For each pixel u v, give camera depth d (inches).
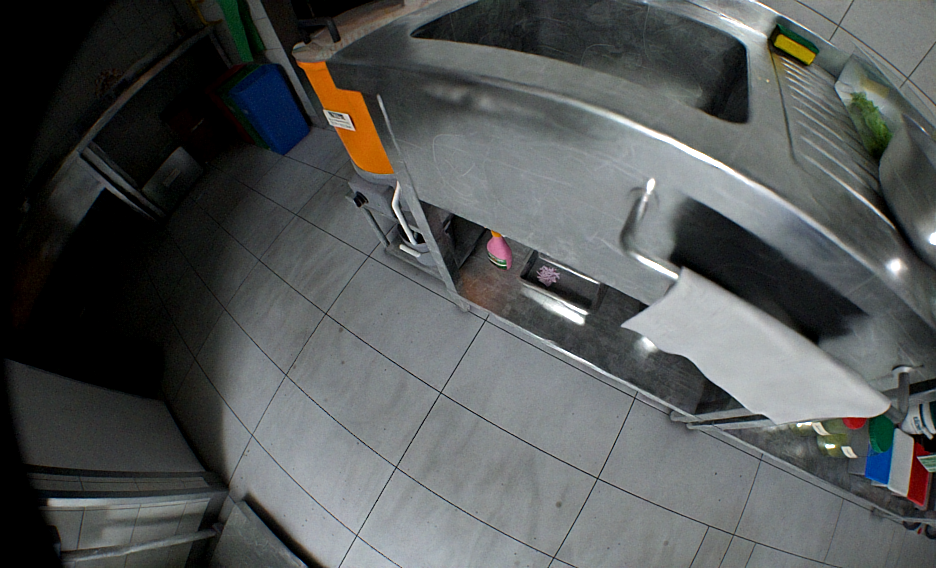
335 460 35.20
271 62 45.46
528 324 35.55
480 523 33.13
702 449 36.44
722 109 14.59
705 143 7.89
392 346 41.52
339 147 58.45
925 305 6.01
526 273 37.13
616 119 8.24
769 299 12.02
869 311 7.61
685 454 36.28
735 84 13.23
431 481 34.94
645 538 32.20
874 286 6.82
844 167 8.74
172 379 37.42
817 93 11.97
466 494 34.49
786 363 9.79
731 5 14.74
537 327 35.42
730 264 11.88
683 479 35.01
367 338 41.87
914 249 6.87
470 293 36.92
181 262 47.42
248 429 35.69
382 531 32.03
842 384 8.67
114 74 22.11
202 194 55.74
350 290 44.74
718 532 31.85
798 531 30.50
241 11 30.53
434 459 36.03
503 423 38.00
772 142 8.35
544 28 19.59
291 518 31.41
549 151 12.04
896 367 9.10
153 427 28.06
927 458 7.84
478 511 33.71
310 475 34.10
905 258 6.77
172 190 51.59
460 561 31.09
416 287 45.01
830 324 10.58
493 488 34.87
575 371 40.65
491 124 12.10
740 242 10.62
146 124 43.96
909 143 5.41
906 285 6.29
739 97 11.46
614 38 18.12
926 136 6.15
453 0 13.62
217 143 60.15
